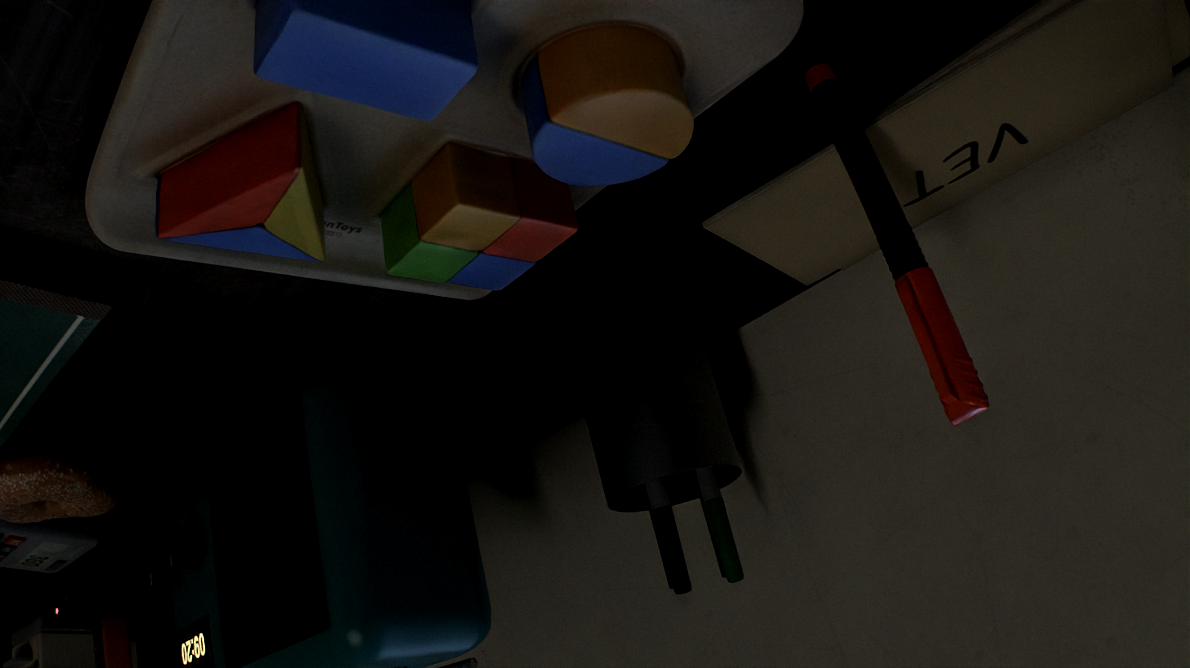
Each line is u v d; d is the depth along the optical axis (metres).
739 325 0.501
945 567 0.400
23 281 0.261
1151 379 0.344
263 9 0.188
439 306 0.396
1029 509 0.376
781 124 0.325
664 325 0.431
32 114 0.223
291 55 0.183
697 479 0.463
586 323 0.442
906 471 0.423
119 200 0.255
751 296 0.467
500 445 0.598
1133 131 0.363
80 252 0.285
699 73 0.260
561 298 0.417
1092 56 0.311
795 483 0.468
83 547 0.545
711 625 0.490
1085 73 0.322
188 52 0.205
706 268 0.424
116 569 0.683
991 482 0.391
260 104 0.232
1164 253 0.347
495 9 0.217
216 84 0.220
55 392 0.377
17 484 0.414
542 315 0.429
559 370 0.499
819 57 0.292
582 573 0.566
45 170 0.246
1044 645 0.358
